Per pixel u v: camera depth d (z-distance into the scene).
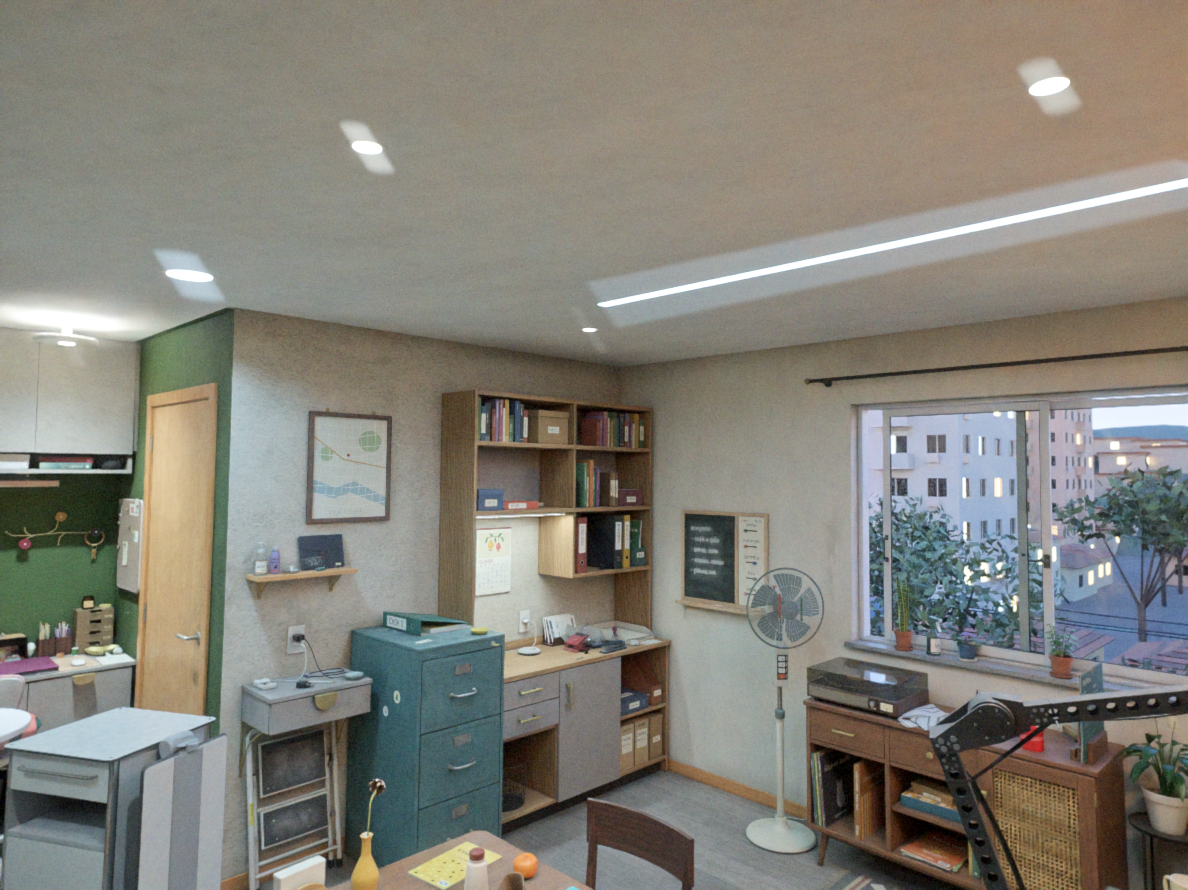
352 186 1.916
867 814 3.476
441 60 1.329
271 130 1.611
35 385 3.965
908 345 3.773
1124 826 3.073
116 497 4.489
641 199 1.981
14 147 1.726
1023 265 2.579
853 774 3.765
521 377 4.515
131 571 4.182
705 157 1.718
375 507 3.818
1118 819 3.013
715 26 1.222
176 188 1.951
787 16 1.195
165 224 2.237
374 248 2.441
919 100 1.458
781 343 4.112
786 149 1.674
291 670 3.518
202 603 3.463
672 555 4.747
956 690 3.558
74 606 4.337
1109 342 3.197
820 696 3.573
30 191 1.995
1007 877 3.149
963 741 1.300
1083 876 2.820
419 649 3.301
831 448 4.034
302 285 2.939
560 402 4.340
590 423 4.612
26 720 3.308
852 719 3.461
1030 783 2.954
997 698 1.303
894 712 3.333
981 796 1.303
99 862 2.474
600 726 4.258
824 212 2.070
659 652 4.738
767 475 4.296
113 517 4.476
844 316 3.407
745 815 4.097
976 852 1.307
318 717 3.293
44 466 4.017
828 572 4.019
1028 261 2.531
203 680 3.416
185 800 2.604
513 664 4.067
